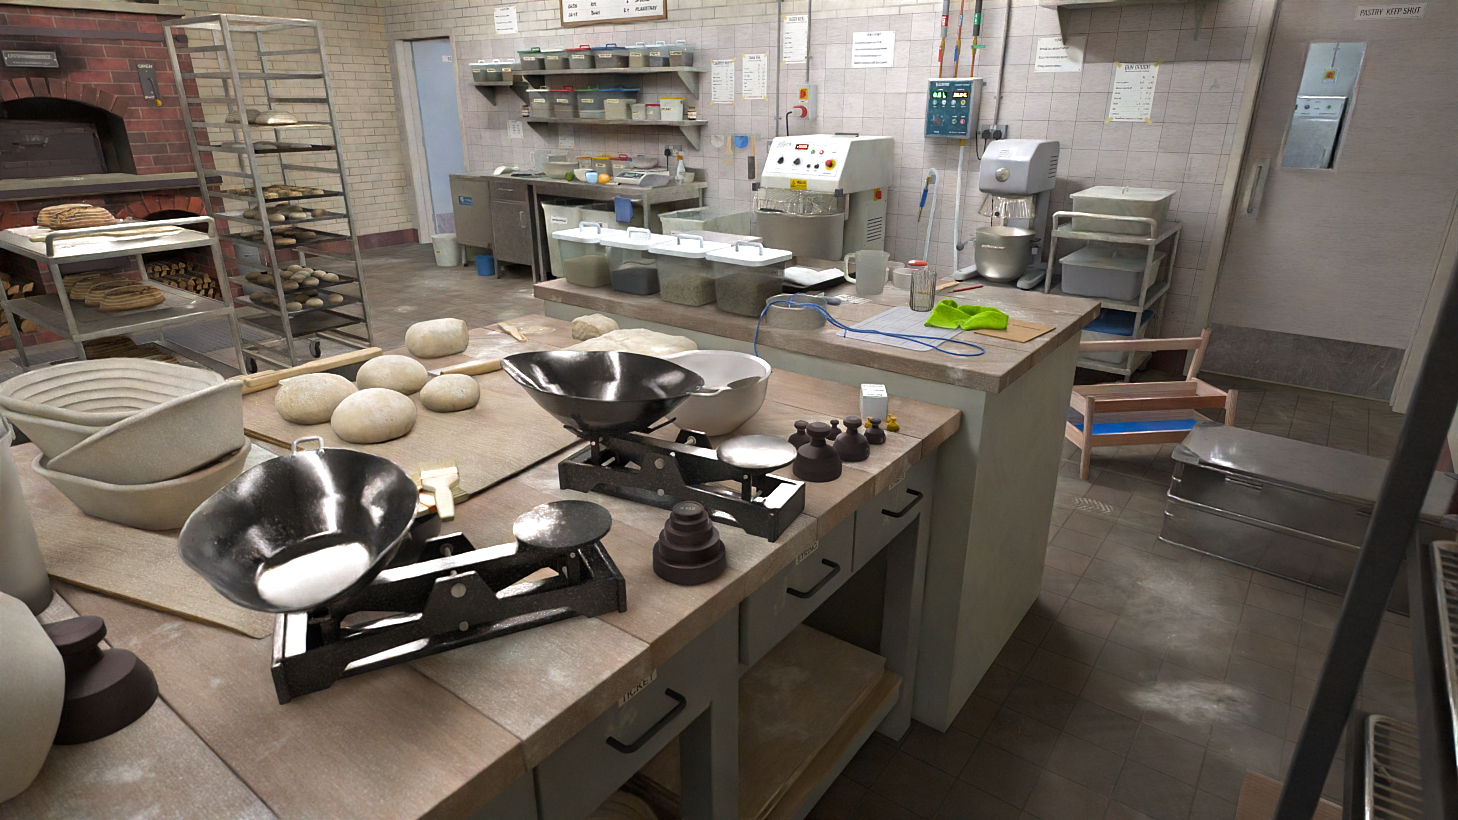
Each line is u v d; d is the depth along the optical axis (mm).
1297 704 2127
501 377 1919
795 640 1971
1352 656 656
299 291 4194
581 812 986
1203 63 4173
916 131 5179
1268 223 4298
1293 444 2852
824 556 1386
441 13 7548
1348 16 3869
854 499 1379
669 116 6045
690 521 1096
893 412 1707
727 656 1220
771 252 2121
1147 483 3346
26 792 773
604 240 2289
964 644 1996
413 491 934
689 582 1094
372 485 1003
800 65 5527
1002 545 2084
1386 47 3821
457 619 949
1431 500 2455
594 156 6737
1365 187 4016
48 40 4921
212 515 899
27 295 5471
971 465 1765
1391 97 3862
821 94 5497
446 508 1096
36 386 1282
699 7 5869
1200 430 2971
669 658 1068
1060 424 2314
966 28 4815
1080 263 4135
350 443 1506
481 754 818
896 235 5471
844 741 1734
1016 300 2268
